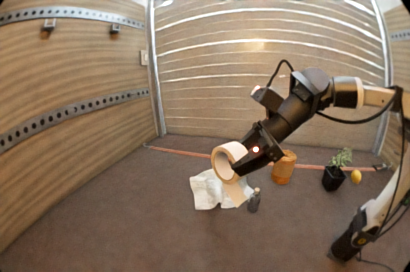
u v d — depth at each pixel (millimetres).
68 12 240
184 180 600
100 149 655
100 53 543
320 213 313
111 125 721
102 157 670
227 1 577
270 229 324
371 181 304
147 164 741
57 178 390
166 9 723
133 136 905
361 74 399
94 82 562
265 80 743
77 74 451
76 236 258
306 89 172
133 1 590
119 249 269
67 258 162
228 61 775
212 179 499
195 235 342
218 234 340
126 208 434
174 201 481
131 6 598
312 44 508
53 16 175
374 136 468
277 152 177
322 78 151
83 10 313
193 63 862
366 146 531
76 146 507
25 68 165
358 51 342
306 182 477
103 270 186
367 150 531
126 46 701
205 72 859
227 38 705
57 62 322
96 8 381
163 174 648
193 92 958
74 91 459
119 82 727
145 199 487
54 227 244
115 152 763
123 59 711
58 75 350
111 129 723
